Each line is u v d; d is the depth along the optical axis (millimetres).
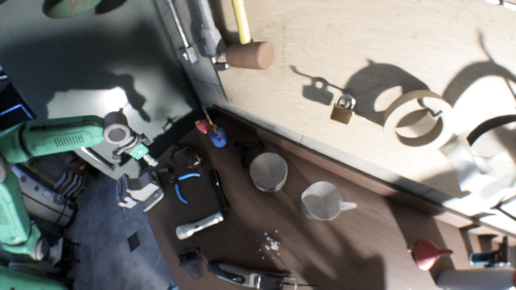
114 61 458
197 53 533
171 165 529
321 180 334
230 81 451
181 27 486
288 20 188
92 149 427
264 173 350
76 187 1196
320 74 211
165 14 511
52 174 947
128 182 353
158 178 475
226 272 167
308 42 190
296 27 187
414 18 55
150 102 682
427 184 96
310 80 234
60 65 245
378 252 112
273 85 318
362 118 188
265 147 503
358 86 167
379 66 124
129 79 549
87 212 942
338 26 139
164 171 485
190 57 529
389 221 152
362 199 237
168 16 503
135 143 296
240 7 178
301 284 124
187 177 463
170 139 853
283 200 324
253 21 237
